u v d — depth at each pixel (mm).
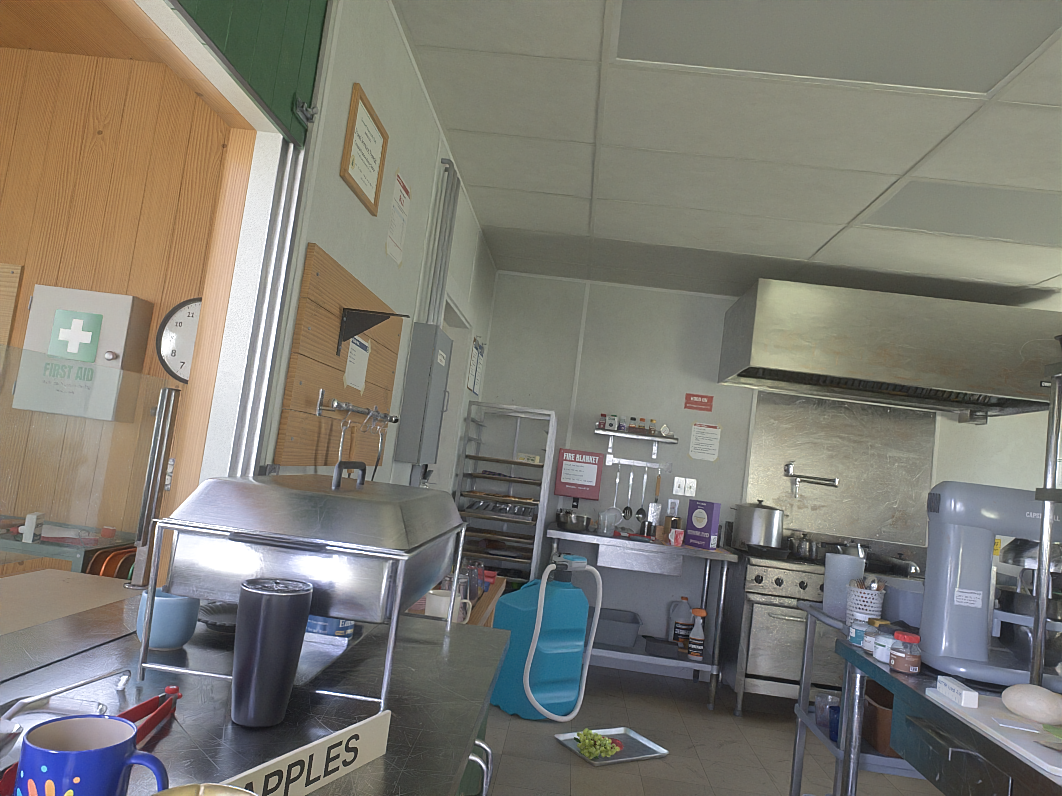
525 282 5237
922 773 1646
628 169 3239
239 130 1625
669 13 2124
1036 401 4514
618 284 5199
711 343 5134
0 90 2833
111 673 954
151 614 1019
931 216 3335
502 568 4632
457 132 3087
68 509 2675
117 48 2742
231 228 1606
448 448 4355
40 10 2543
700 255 4330
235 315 1588
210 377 1579
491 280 5076
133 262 2746
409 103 2561
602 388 5143
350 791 786
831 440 5034
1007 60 2139
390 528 1024
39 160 2800
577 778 3129
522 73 2549
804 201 3341
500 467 5130
